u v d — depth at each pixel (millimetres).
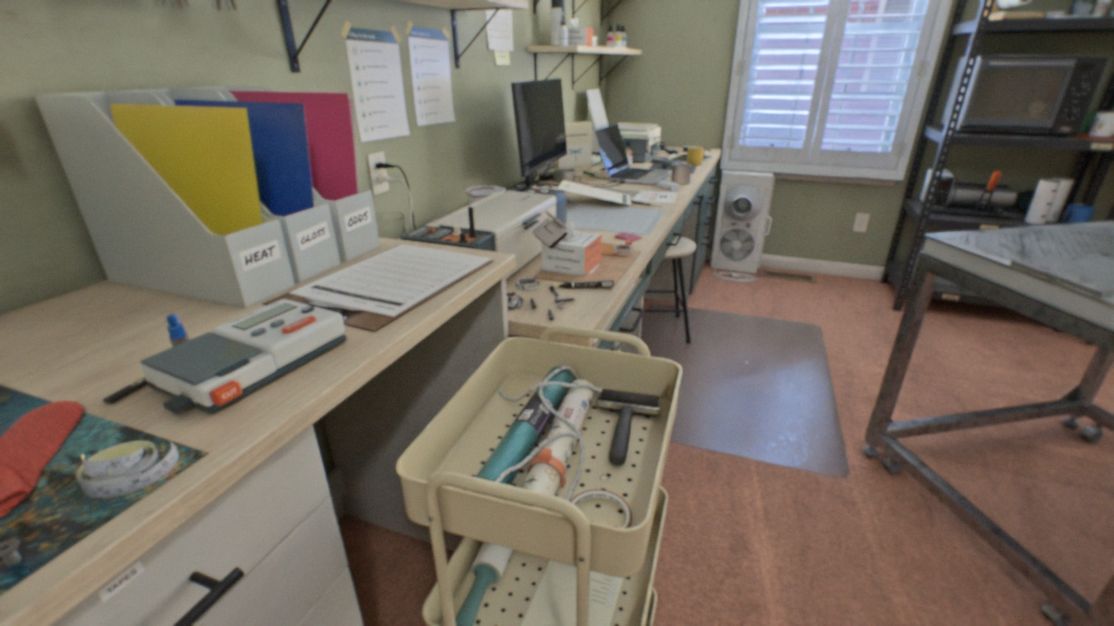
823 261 3384
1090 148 2348
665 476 1755
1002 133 2556
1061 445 1889
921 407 2098
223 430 547
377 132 1511
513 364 1036
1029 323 2761
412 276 927
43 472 490
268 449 547
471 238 1199
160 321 777
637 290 1525
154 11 938
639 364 958
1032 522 1575
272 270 854
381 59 1484
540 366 1027
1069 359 2429
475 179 2064
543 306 1203
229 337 645
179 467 496
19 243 814
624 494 760
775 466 1796
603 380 996
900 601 1347
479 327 1128
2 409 579
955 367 2369
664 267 2950
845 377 2298
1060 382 2257
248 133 792
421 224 1778
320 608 693
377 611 1327
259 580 590
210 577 506
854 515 1602
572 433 812
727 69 3144
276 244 854
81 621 425
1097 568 1433
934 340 2598
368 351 695
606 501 748
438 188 1839
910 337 1626
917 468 1625
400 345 733
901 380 1697
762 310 2915
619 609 911
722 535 1536
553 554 652
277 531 604
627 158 2672
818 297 3072
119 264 891
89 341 722
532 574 974
